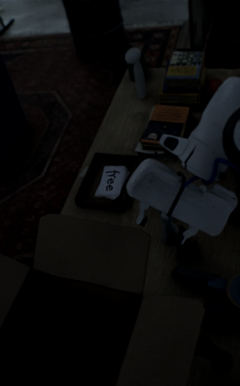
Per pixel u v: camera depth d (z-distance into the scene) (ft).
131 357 1.942
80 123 8.375
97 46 9.806
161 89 4.252
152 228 3.276
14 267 2.423
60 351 2.682
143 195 2.158
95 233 2.320
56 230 2.414
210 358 2.473
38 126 8.609
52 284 2.563
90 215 3.502
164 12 11.356
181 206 2.184
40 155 7.917
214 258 2.971
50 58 10.694
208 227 2.231
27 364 2.525
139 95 4.514
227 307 2.678
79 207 3.592
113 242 2.278
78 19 9.291
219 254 2.986
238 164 1.686
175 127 3.798
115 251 2.271
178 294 2.832
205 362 2.468
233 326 2.591
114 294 2.329
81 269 2.344
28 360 2.531
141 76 4.302
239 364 2.415
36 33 12.098
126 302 2.377
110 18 9.369
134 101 4.535
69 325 2.804
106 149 4.059
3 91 7.318
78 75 9.759
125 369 1.911
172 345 1.873
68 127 8.363
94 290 2.413
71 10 9.187
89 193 3.669
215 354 2.473
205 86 4.206
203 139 2.003
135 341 1.996
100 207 3.491
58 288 2.580
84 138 8.004
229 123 1.693
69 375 2.555
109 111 4.496
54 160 7.726
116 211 3.467
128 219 3.389
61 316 2.864
